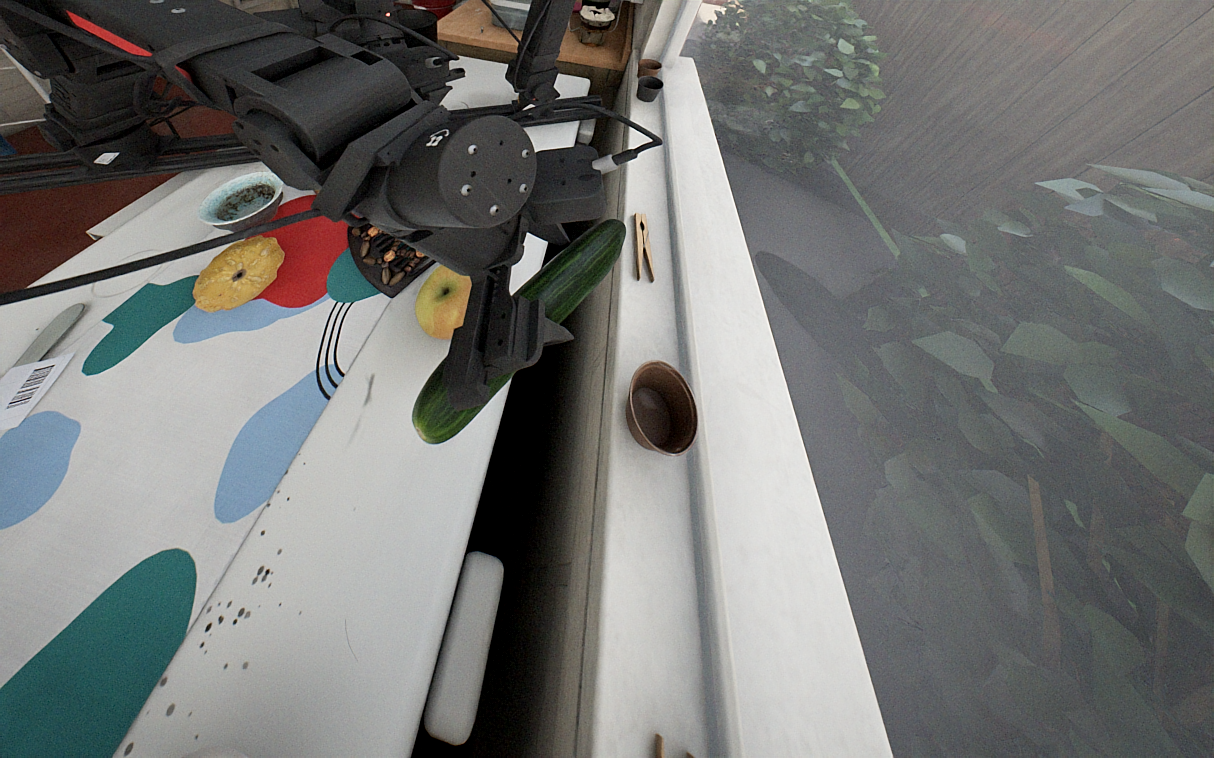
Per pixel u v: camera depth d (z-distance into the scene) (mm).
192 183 460
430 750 466
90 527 228
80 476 245
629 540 204
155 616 204
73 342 308
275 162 177
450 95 694
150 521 232
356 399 295
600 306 388
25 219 1015
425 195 153
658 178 459
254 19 232
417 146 174
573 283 261
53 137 379
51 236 982
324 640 204
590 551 219
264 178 430
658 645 177
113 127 408
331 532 237
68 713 180
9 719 177
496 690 382
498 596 233
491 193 166
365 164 165
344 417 285
